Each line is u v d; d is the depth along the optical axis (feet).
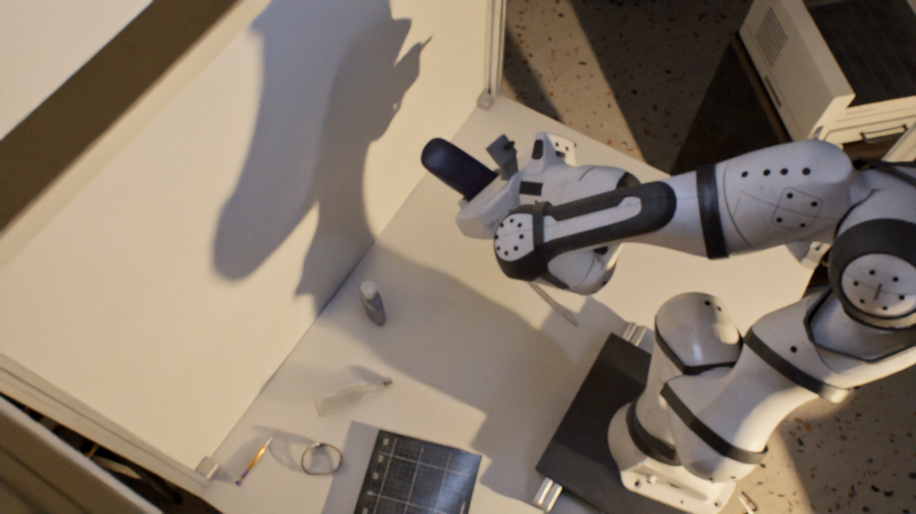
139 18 1.121
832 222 2.556
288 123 3.350
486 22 4.876
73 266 2.582
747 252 2.763
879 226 2.310
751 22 5.840
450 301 4.810
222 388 4.057
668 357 3.265
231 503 4.247
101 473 0.935
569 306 4.793
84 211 2.501
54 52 2.103
